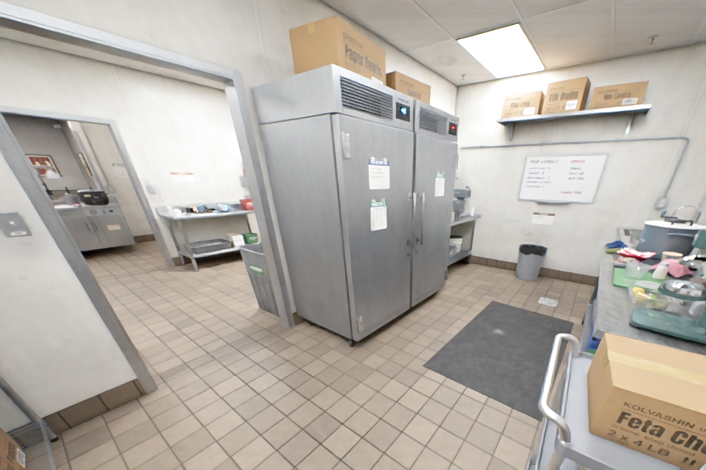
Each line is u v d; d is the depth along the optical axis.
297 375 1.933
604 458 0.592
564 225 3.602
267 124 1.771
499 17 2.123
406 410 1.657
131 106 3.360
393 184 1.953
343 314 2.094
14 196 1.160
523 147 3.536
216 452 1.387
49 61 2.816
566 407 0.723
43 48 2.768
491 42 2.490
